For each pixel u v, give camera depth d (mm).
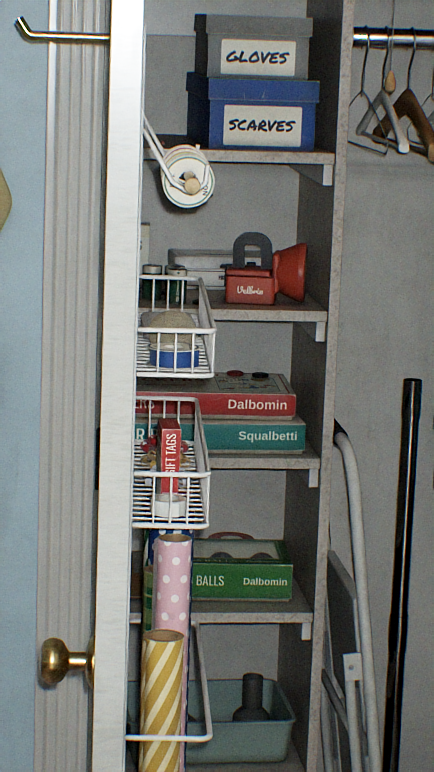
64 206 2798
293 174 3648
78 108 2774
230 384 3455
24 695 2949
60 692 2940
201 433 2453
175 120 3603
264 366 3713
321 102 3395
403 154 3664
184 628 2384
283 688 3732
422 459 3785
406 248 3700
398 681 3622
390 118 3235
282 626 3756
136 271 2069
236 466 3335
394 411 3760
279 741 3484
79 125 2779
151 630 2340
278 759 3494
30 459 2879
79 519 2892
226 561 3452
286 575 3447
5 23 2753
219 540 3588
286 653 3701
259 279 3331
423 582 3834
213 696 3672
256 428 3355
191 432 3342
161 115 3599
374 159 3660
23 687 2946
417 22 3600
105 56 2777
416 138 3661
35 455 2879
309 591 3450
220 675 3824
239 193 3643
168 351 2241
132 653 3795
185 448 2617
